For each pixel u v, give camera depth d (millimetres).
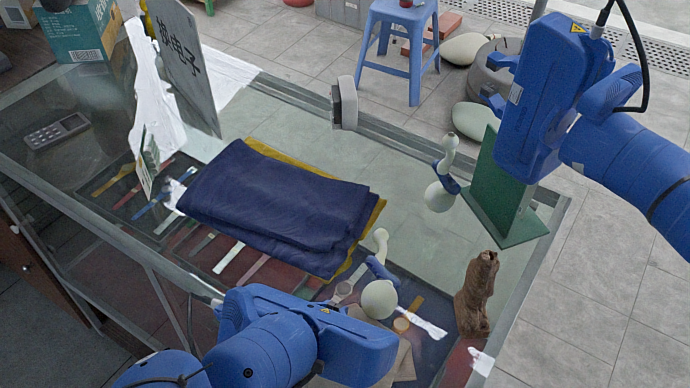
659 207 481
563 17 522
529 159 616
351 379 534
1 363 1763
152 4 1034
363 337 563
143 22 1250
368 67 2658
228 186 935
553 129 565
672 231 477
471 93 2685
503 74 2523
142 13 1240
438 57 2783
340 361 537
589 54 497
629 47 3053
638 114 2637
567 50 504
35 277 1699
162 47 1126
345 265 863
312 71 2893
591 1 3410
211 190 929
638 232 2132
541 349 1793
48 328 1849
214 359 447
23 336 1829
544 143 576
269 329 495
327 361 544
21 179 1019
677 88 2782
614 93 487
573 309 1896
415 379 737
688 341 1811
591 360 1766
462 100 2717
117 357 1776
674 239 479
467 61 2889
